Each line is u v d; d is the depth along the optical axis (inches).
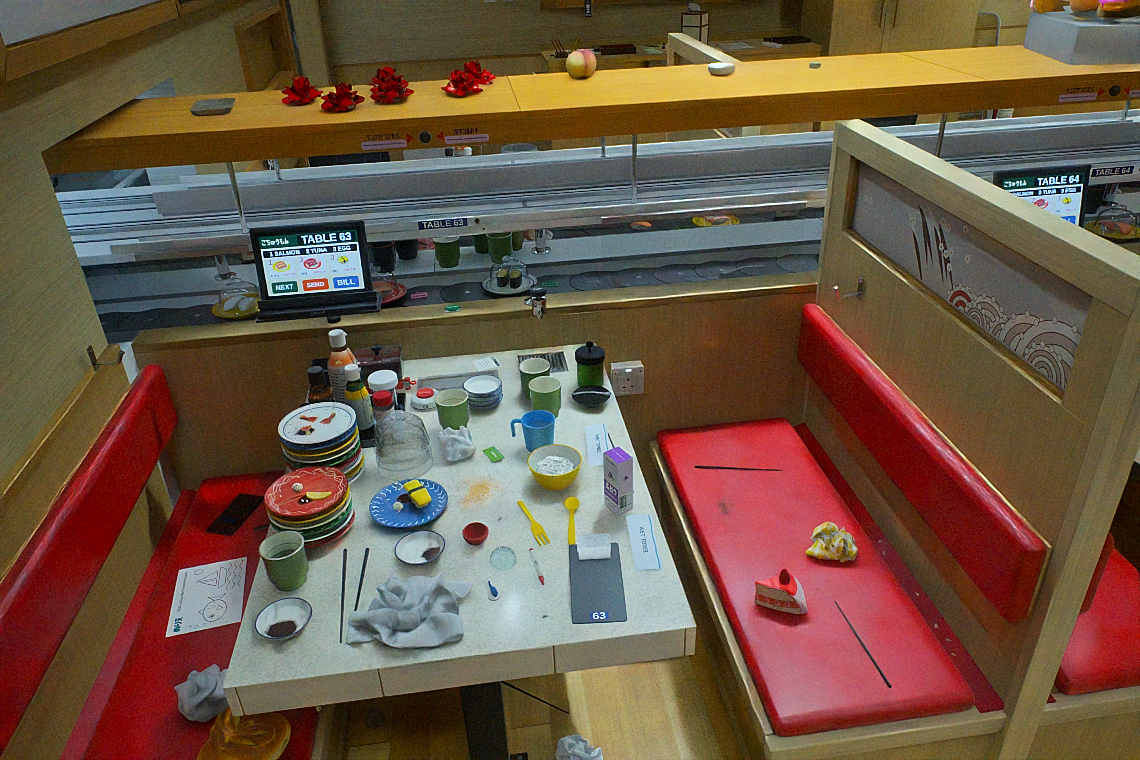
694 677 82.16
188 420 84.22
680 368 89.18
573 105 79.36
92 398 69.43
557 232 104.73
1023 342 55.98
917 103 82.98
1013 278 56.39
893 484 74.43
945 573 67.05
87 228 82.76
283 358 82.33
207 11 114.88
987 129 106.62
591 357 75.97
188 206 87.61
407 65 218.55
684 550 89.64
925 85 82.20
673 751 75.04
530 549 58.12
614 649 51.77
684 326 86.75
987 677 62.49
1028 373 54.89
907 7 208.50
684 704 79.42
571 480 64.05
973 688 62.20
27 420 60.71
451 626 51.19
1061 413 51.50
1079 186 81.57
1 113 61.25
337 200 88.49
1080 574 53.22
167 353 80.42
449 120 77.63
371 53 216.61
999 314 58.28
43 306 64.46
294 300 74.94
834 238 81.68
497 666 51.09
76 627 63.34
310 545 58.53
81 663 63.55
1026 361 55.88
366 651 50.93
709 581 73.35
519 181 91.13
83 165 75.18
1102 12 89.78
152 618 68.98
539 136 79.48
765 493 80.76
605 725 77.69
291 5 203.47
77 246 79.60
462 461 68.31
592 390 76.74
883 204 73.26
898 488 69.37
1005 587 55.58
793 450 86.90
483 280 92.44
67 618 58.23
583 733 77.02
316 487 60.17
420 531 59.50
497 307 83.95
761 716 60.97
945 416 64.76
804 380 92.14
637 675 82.63
